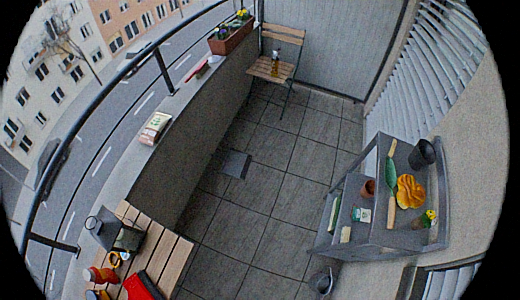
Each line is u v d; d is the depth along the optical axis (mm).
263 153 1716
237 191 1534
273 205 1463
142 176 888
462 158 387
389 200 535
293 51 1820
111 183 810
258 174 1609
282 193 1512
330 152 1699
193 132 1277
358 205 919
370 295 625
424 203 526
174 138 1085
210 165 1666
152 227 681
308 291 1079
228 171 1626
